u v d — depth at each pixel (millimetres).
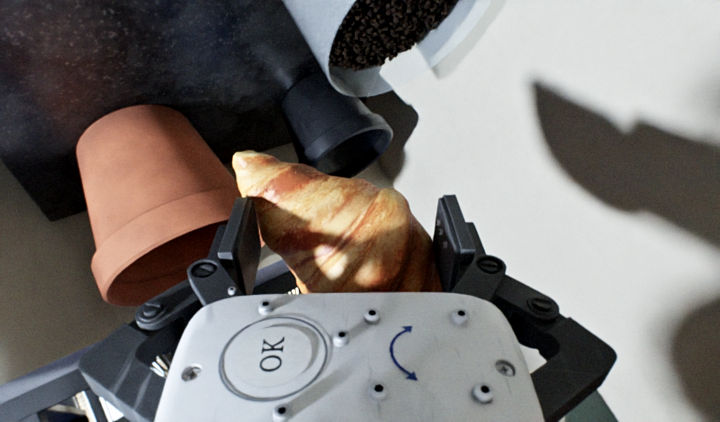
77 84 371
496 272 161
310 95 518
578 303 473
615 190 390
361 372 114
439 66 511
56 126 399
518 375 116
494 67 448
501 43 430
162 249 498
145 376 134
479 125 494
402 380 112
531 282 519
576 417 475
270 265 592
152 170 390
